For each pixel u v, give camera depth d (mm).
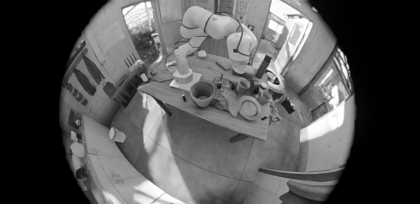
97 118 790
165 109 1120
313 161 487
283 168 889
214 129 1245
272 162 975
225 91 618
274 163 962
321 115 930
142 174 862
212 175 951
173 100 587
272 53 2835
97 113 781
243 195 774
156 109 1380
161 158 1026
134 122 1253
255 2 482
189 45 430
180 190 825
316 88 2160
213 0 660
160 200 508
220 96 589
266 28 3194
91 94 499
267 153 1053
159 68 776
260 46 3053
